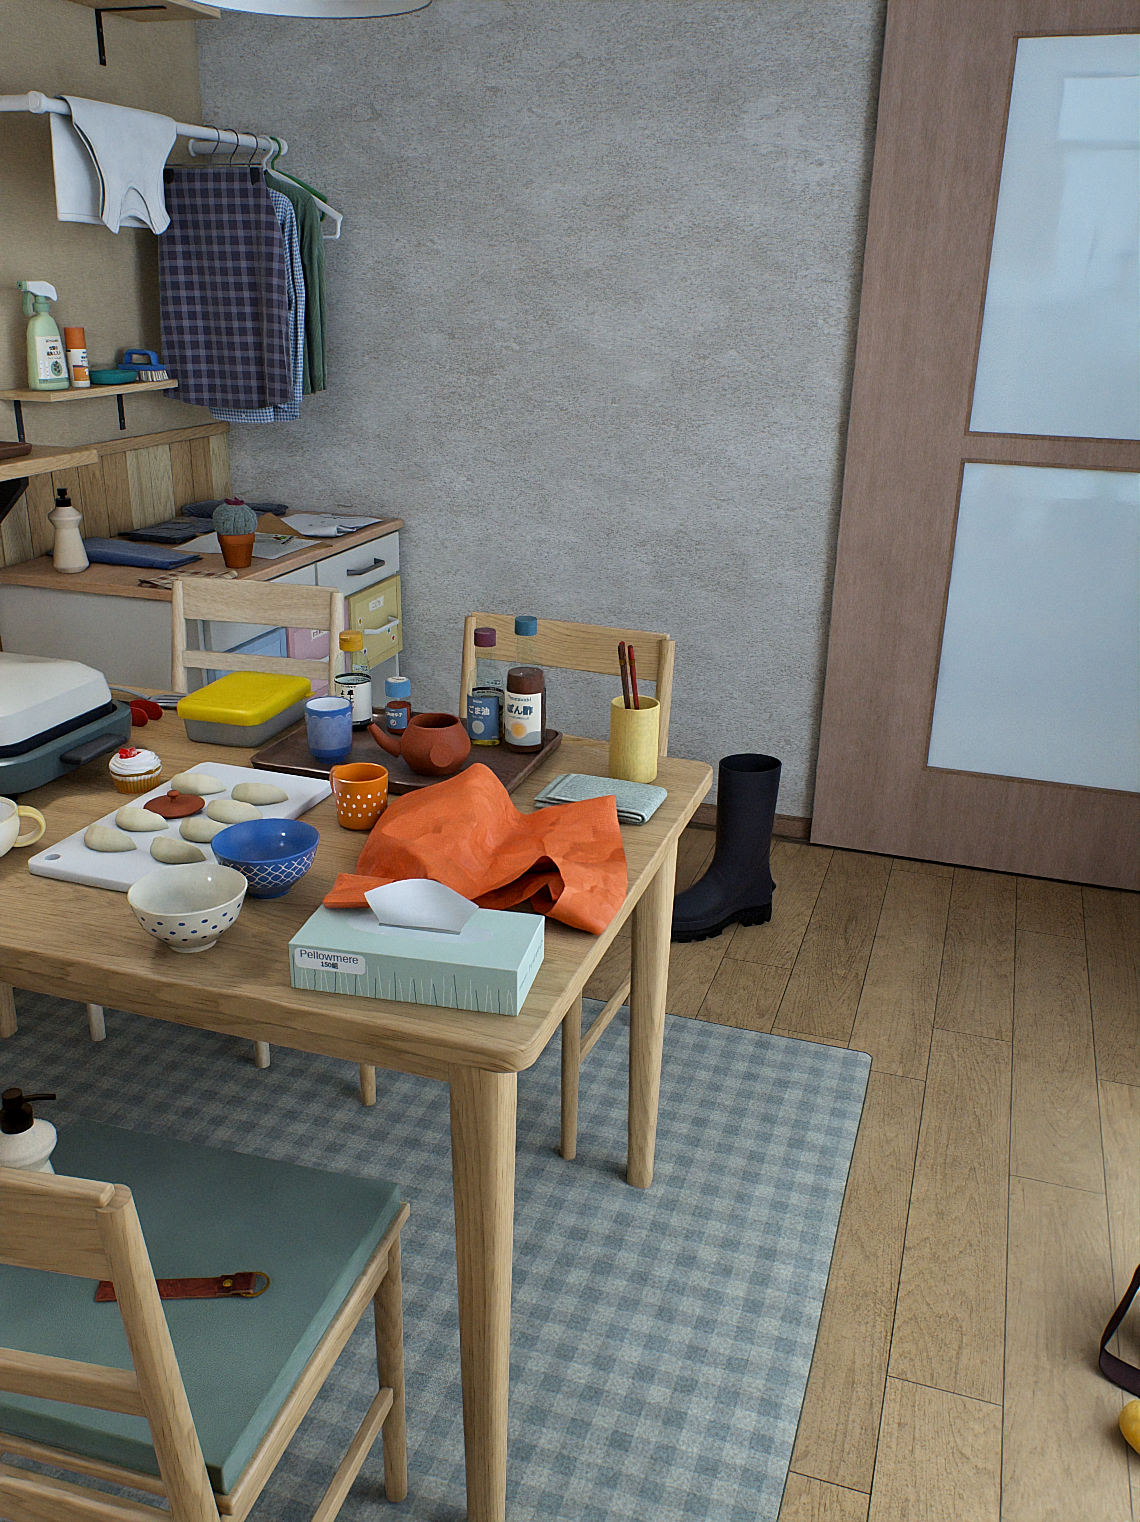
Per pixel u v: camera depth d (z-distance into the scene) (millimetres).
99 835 1515
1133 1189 2092
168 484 3317
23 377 2793
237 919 1395
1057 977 2728
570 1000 1285
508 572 3409
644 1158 2043
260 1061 2352
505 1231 1323
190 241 2998
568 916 1366
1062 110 2638
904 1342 1781
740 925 2921
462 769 1809
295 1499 1532
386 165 3153
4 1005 2413
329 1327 1242
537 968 1297
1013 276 2767
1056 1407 1683
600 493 3256
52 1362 986
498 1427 1415
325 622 2498
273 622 2533
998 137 2679
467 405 3291
